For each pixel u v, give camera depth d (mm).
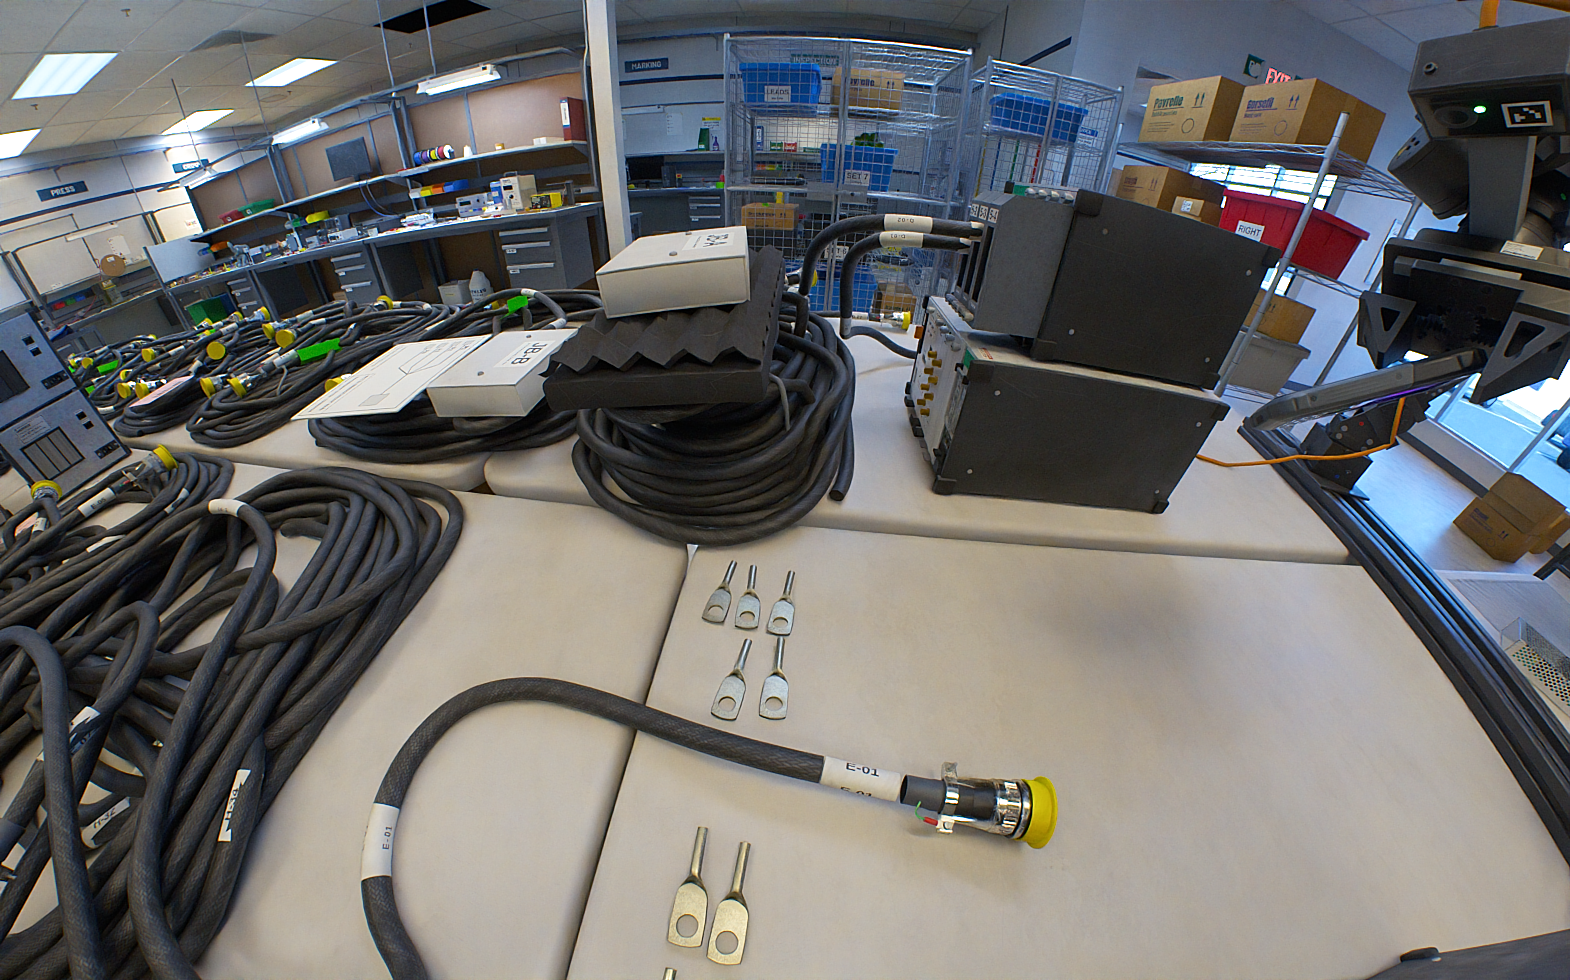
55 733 125
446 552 409
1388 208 2035
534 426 568
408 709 288
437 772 255
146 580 300
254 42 2067
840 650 361
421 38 3273
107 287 2713
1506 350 93
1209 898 187
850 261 508
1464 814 165
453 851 217
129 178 2756
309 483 454
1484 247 98
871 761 288
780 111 1994
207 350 740
